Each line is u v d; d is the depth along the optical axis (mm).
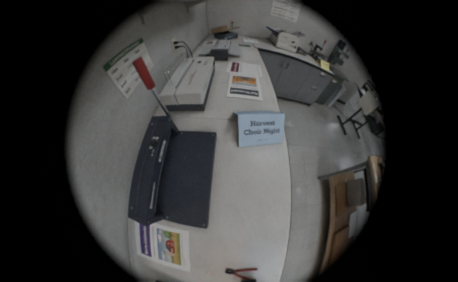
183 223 313
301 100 1710
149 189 259
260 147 476
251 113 445
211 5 800
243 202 385
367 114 912
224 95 604
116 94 274
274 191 399
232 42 1073
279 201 381
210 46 884
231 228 343
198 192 362
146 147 310
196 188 367
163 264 248
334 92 1582
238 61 801
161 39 416
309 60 1049
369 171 443
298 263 742
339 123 1711
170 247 293
